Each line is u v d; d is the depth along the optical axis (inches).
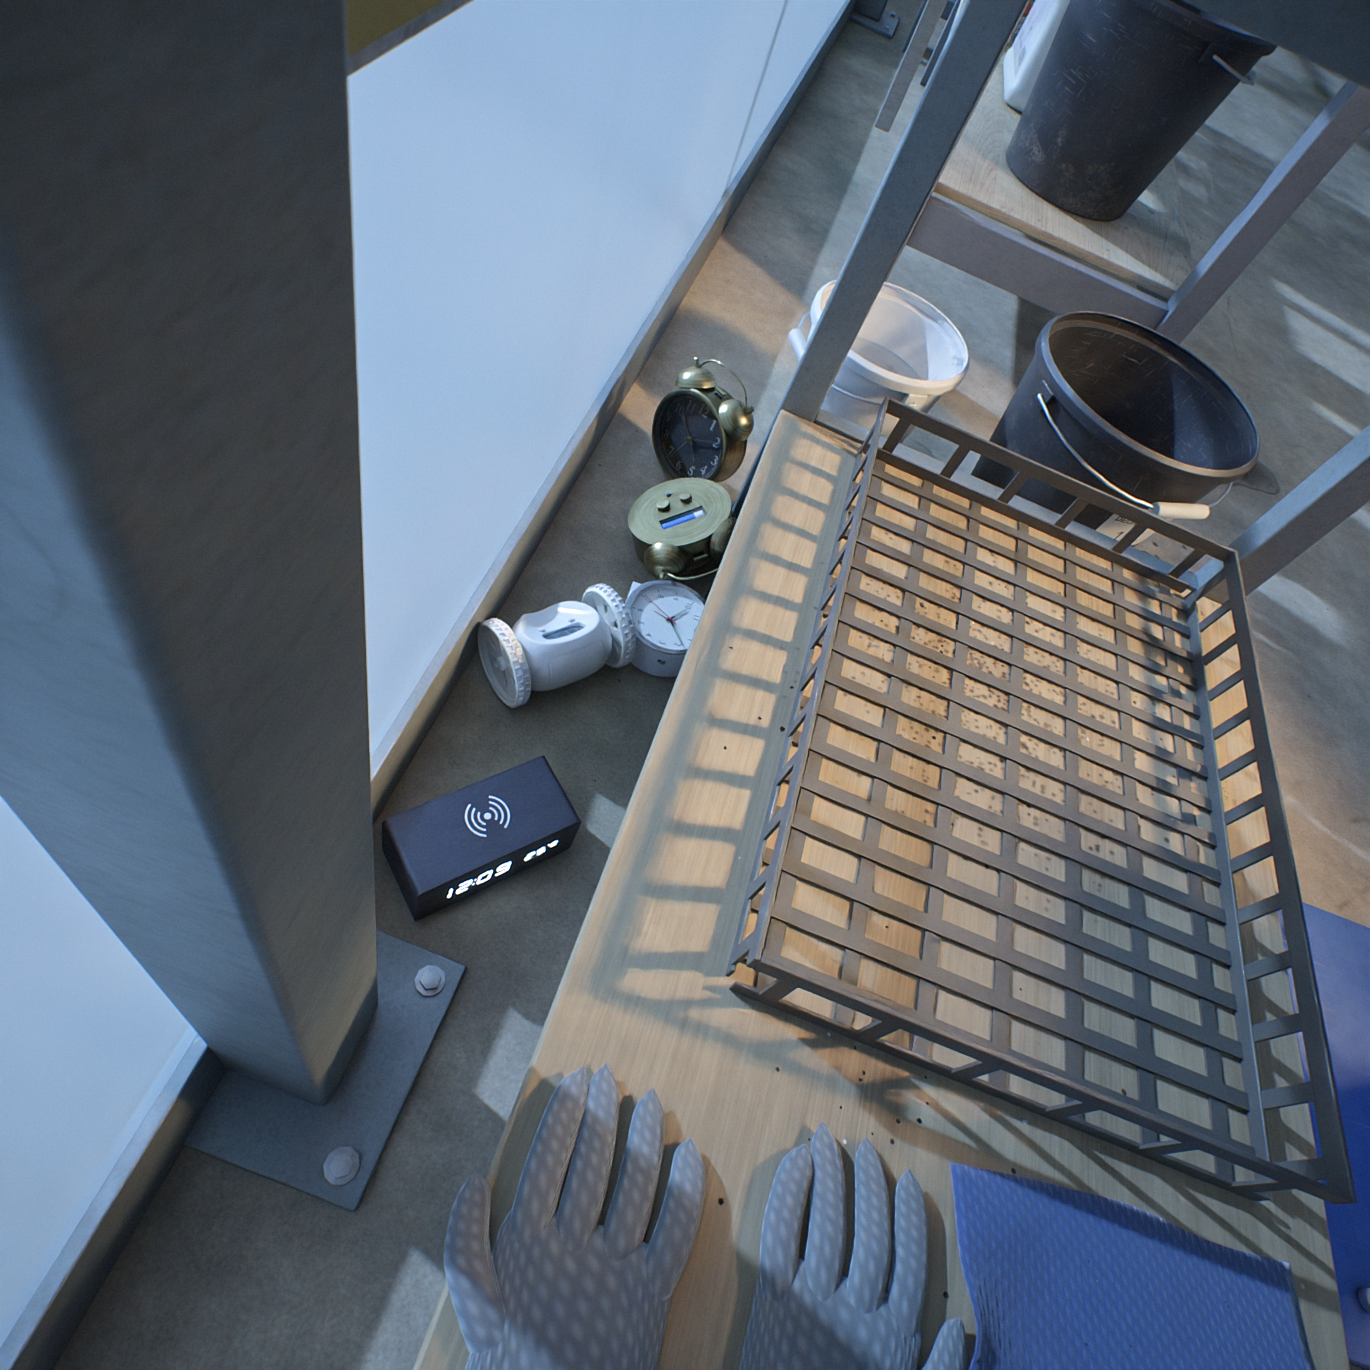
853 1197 19.92
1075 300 50.84
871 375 40.19
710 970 21.97
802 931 23.26
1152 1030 24.52
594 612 33.65
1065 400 38.33
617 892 22.44
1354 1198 20.34
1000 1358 18.67
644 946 21.84
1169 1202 21.89
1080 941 25.33
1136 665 33.24
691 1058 20.64
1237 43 43.60
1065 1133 22.14
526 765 29.62
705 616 28.58
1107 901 26.41
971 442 34.21
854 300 31.92
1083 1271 20.37
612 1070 20.01
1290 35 9.77
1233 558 34.42
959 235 50.04
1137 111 46.95
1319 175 42.80
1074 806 28.28
